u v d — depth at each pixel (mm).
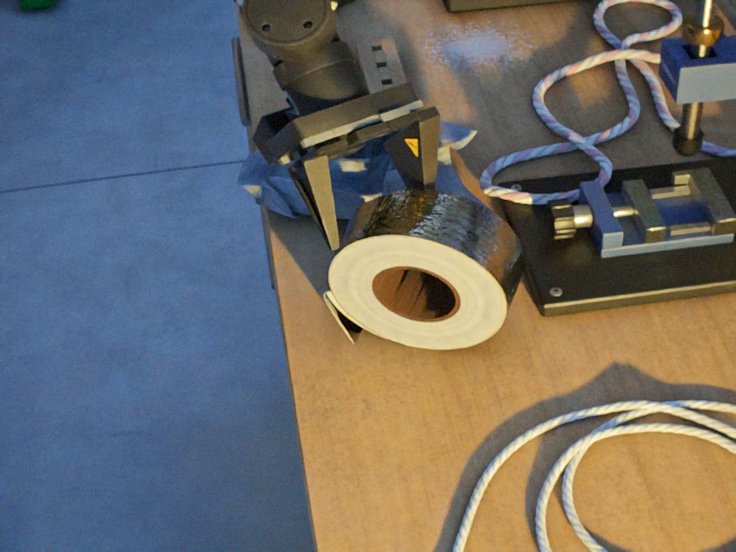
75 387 2215
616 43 1361
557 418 978
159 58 2994
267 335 2283
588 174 1181
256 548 1940
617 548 892
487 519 919
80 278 2428
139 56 3008
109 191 2623
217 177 2634
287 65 950
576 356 1034
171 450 2097
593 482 938
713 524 900
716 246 1097
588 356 1033
